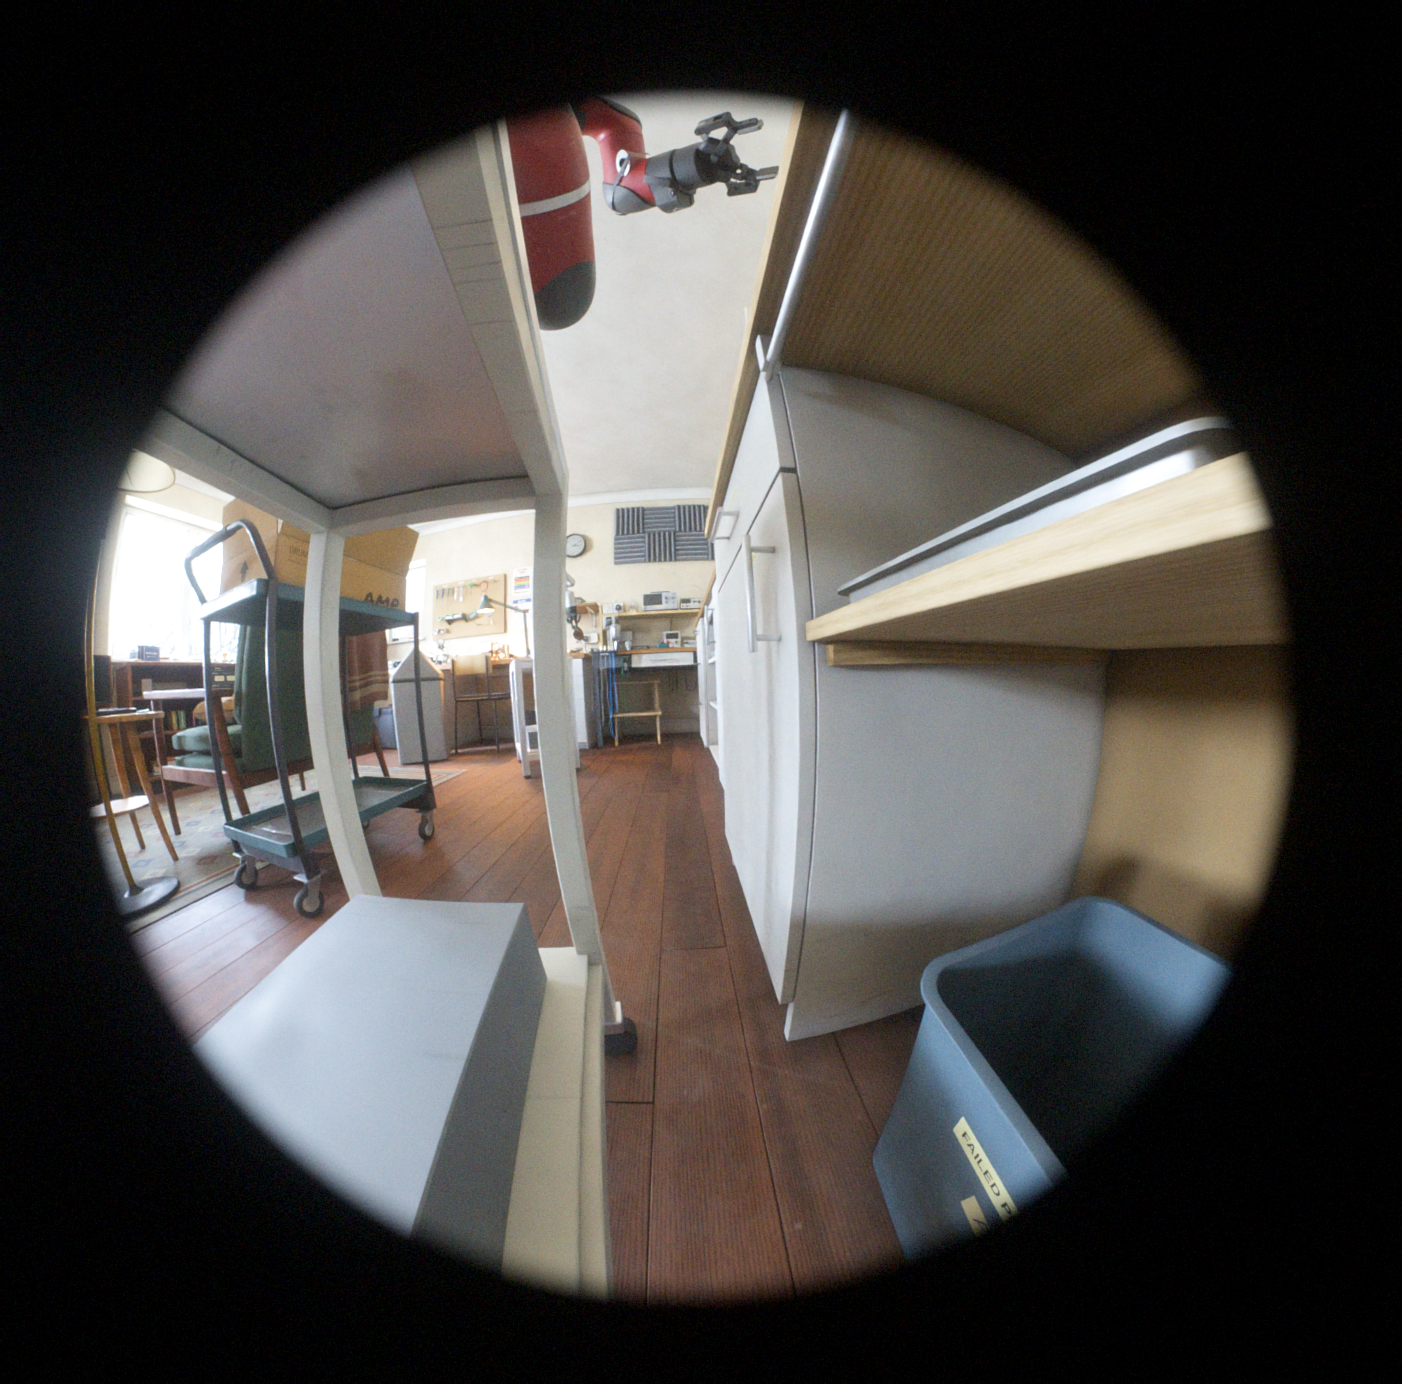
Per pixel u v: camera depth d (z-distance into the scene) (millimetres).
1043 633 180
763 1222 107
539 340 127
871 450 273
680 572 2981
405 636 3088
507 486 253
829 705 289
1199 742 164
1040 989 157
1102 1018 109
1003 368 193
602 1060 188
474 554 2885
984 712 297
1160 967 83
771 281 165
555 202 119
